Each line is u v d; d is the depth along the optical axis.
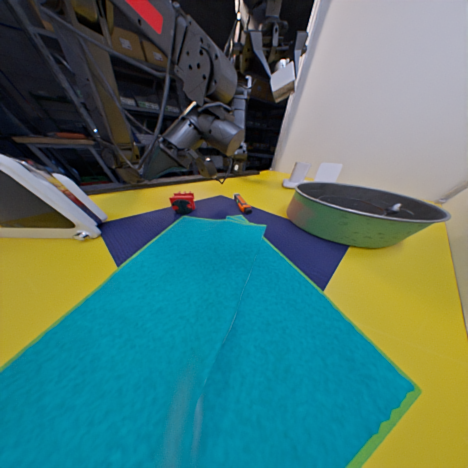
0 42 1.823
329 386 0.100
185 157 0.221
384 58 0.425
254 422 0.084
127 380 0.098
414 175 0.503
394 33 0.394
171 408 0.086
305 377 0.103
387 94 0.454
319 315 0.140
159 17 0.165
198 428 0.077
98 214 0.235
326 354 0.116
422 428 0.088
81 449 0.076
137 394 0.093
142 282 0.161
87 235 0.214
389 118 0.476
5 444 0.076
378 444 0.082
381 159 0.540
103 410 0.087
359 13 0.416
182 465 0.066
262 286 0.164
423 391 0.101
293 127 0.698
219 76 0.183
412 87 0.417
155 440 0.078
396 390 0.100
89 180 2.002
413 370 0.111
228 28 2.943
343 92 0.520
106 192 0.408
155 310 0.136
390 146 0.507
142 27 0.175
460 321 0.145
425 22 0.358
